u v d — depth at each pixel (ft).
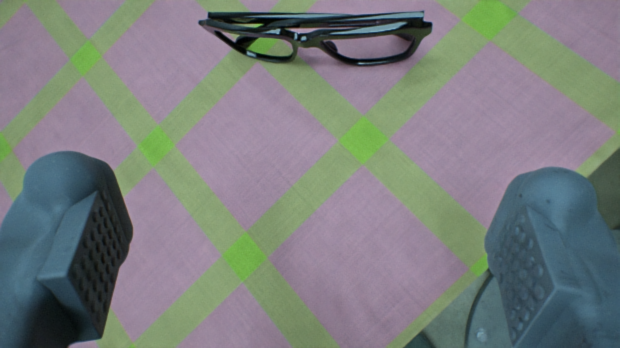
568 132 0.709
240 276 0.818
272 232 0.818
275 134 0.858
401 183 0.768
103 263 0.319
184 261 0.858
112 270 0.340
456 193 0.738
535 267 0.288
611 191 2.681
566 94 0.721
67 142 1.006
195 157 0.900
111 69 1.013
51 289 0.260
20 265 0.264
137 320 0.861
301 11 0.899
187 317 0.832
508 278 0.333
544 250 0.287
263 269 0.808
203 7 0.974
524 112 0.734
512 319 0.317
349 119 0.821
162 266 0.870
